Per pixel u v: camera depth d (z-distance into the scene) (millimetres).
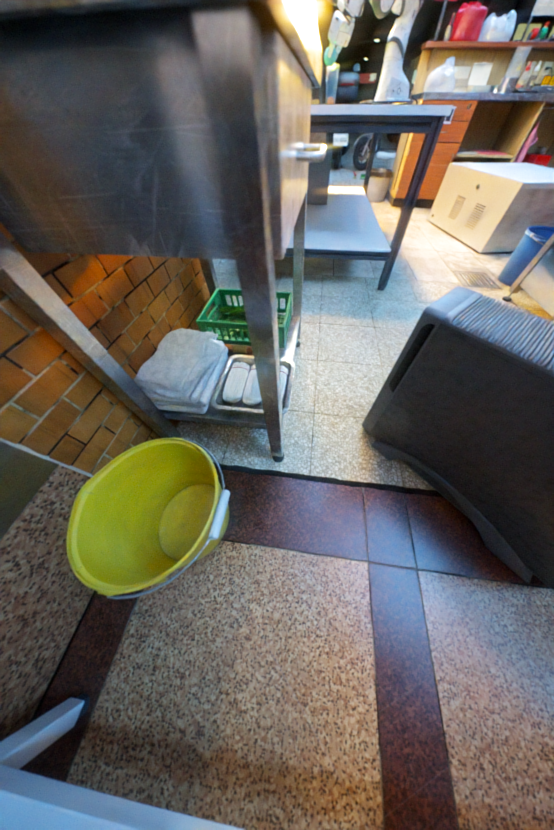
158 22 150
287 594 532
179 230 256
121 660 468
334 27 972
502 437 423
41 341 379
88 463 487
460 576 549
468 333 378
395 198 2619
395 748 398
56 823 247
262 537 604
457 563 564
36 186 237
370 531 610
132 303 562
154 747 401
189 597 530
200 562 572
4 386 338
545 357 336
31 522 390
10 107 191
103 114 189
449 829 348
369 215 1643
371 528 615
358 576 551
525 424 381
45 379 391
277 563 569
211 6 122
